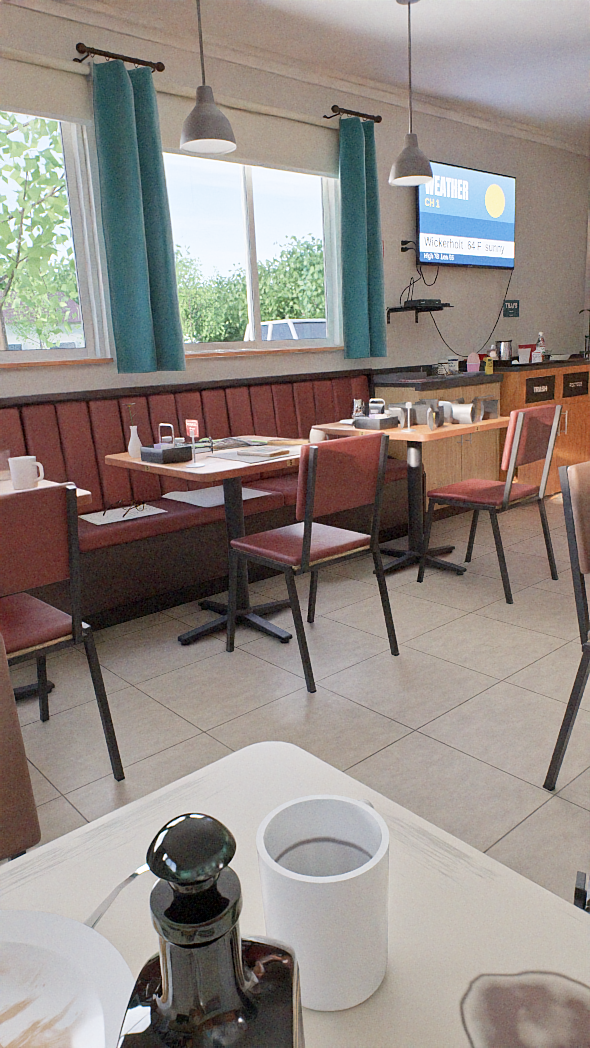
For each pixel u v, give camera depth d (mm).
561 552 3875
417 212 4572
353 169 4116
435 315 4944
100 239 3322
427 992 440
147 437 3498
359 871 410
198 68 3523
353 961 421
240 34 3514
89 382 3385
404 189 4575
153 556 3169
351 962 420
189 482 3666
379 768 1982
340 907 408
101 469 3354
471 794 1848
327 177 4117
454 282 5028
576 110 4971
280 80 3845
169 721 2296
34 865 568
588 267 6122
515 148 5266
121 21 3225
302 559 2410
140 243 3266
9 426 3074
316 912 409
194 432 2519
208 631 2945
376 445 2487
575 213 5915
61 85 3094
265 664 2677
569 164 5756
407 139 3318
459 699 2342
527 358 5096
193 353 3775
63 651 2893
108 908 520
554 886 1525
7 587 1752
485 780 1904
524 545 4041
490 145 5074
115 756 1984
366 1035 414
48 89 3062
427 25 3521
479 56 3938
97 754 2125
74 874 556
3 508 1683
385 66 4012
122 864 564
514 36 3701
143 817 621
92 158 3245
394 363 4742
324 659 2694
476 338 5282
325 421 4249
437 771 1955
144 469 2702
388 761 2014
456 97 4581
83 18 3115
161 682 2573
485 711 2258
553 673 2489
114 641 2969
